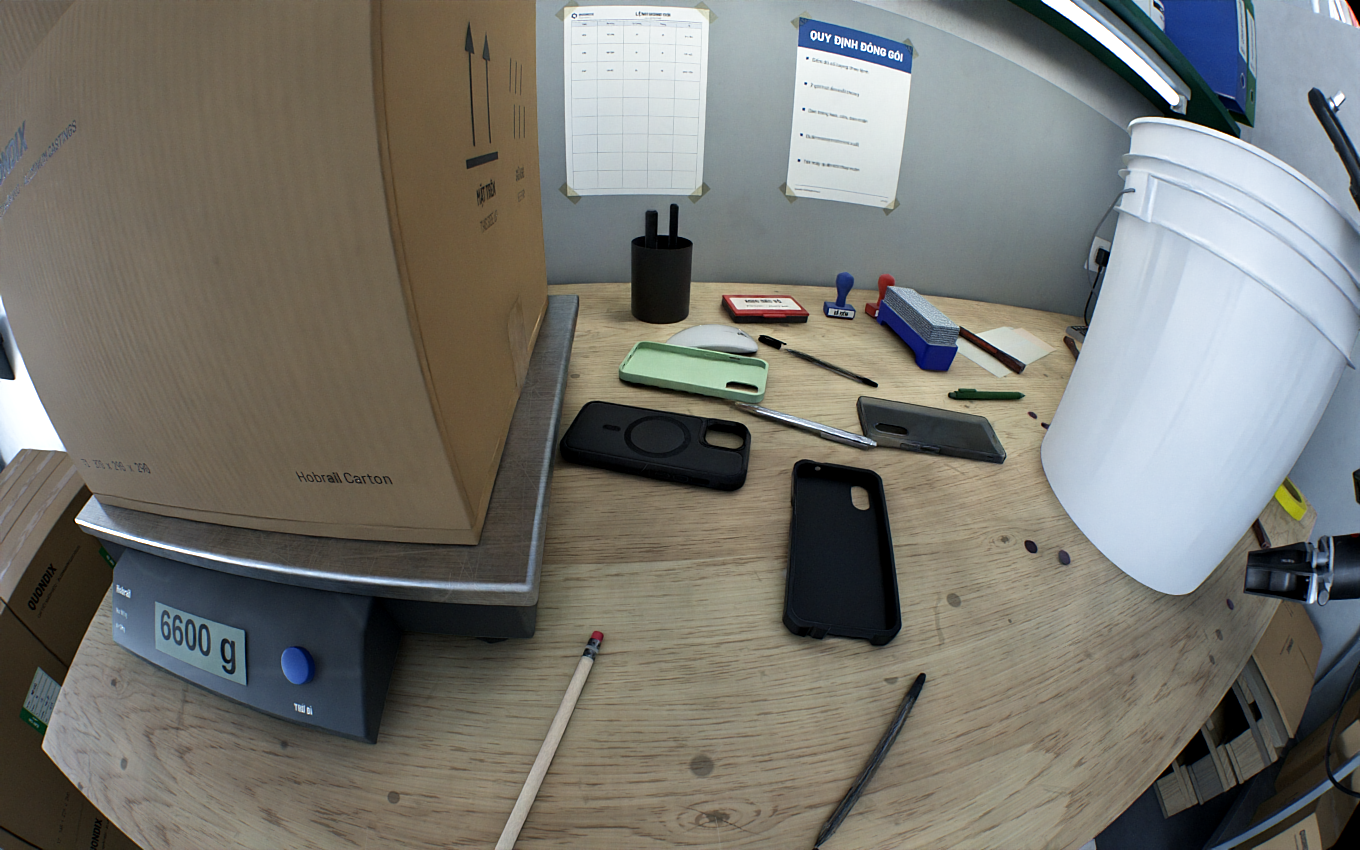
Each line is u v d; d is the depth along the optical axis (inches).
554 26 19.51
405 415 6.26
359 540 7.87
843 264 29.32
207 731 5.58
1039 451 15.07
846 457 14.91
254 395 5.75
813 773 6.90
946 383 19.36
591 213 26.41
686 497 13.38
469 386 7.95
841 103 22.86
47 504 10.79
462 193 7.11
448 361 6.88
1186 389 7.01
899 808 5.96
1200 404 6.57
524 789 6.44
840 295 24.34
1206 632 6.44
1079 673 7.33
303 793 5.41
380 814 5.59
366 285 5.07
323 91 3.56
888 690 8.22
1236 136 10.60
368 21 3.20
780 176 25.69
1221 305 5.37
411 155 4.94
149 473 6.48
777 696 8.39
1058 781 5.27
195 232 4.08
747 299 24.97
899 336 23.46
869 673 8.63
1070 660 7.73
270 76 3.24
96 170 2.82
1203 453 6.61
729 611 10.23
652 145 24.23
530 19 10.67
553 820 6.16
